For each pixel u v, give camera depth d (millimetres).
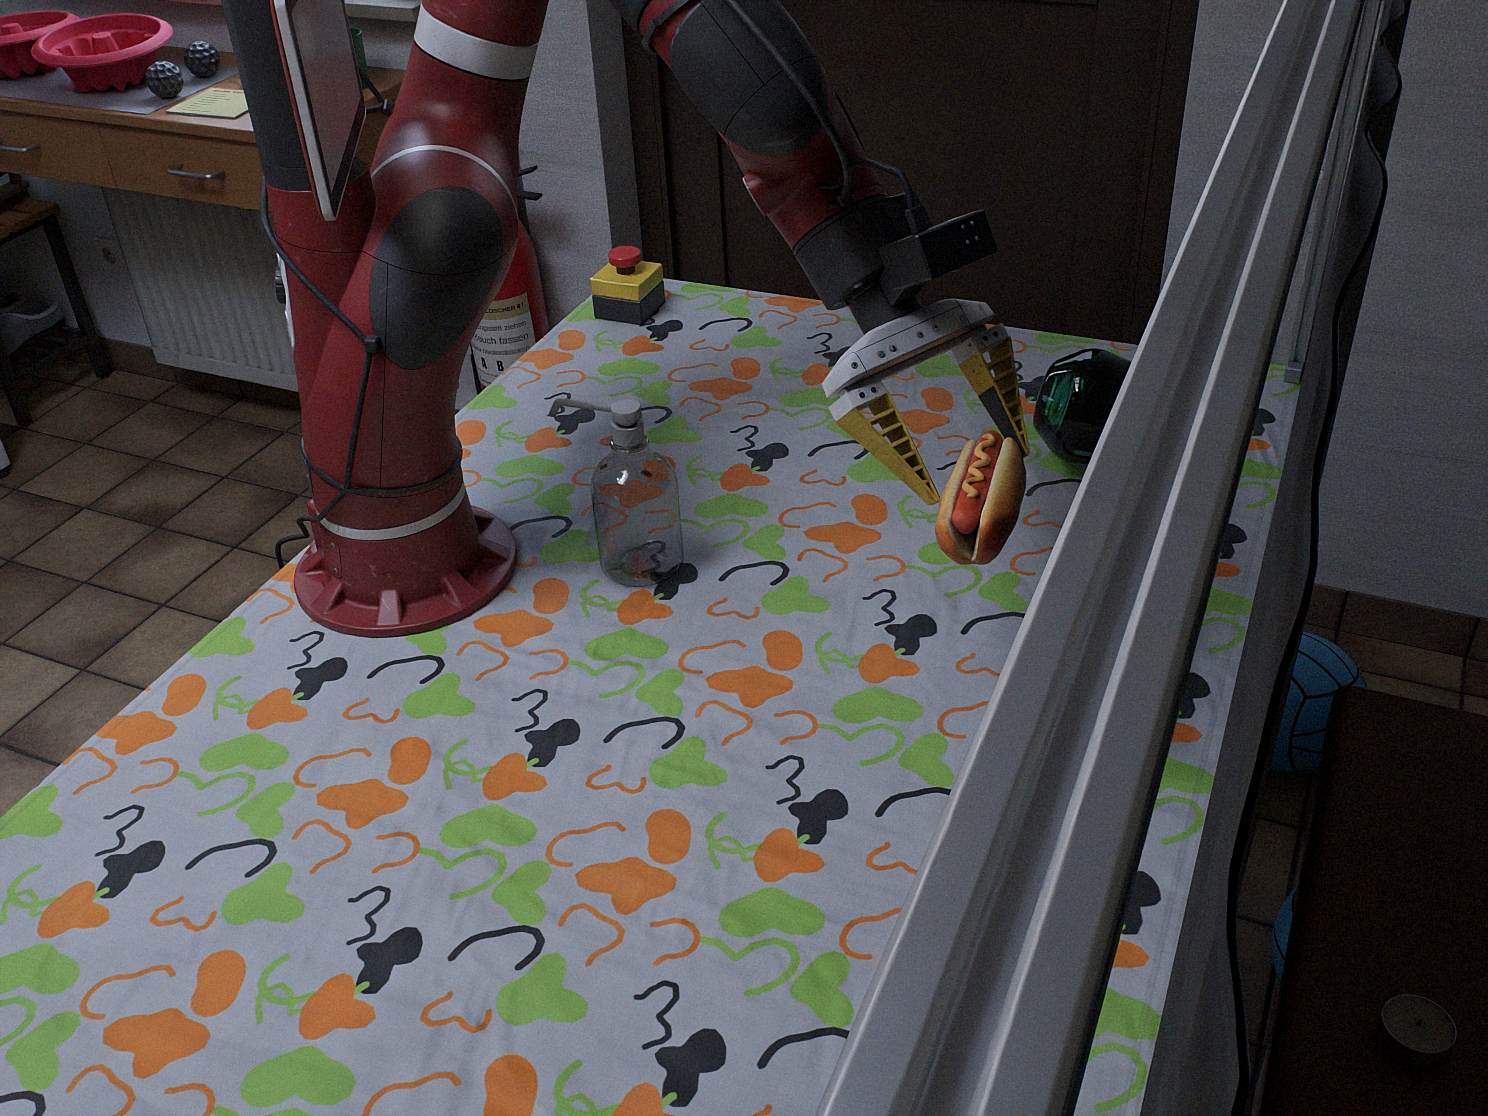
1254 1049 1808
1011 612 1259
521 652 1246
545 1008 941
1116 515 196
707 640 1247
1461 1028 793
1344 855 898
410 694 1208
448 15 1213
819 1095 879
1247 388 222
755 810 1078
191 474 3084
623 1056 909
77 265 3359
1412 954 835
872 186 1057
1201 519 194
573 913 1006
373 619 1278
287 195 1101
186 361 3190
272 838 1079
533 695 1199
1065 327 2532
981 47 2319
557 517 1417
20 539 2908
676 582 1319
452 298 1135
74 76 2578
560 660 1235
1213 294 259
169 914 1023
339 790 1118
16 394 3249
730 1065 899
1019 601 1271
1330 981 822
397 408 1171
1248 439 236
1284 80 345
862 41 2398
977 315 1085
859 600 1283
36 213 3179
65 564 2827
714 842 1054
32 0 2951
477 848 1060
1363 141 309
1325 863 894
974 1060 132
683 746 1139
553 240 2726
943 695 1174
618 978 958
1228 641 1212
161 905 1030
